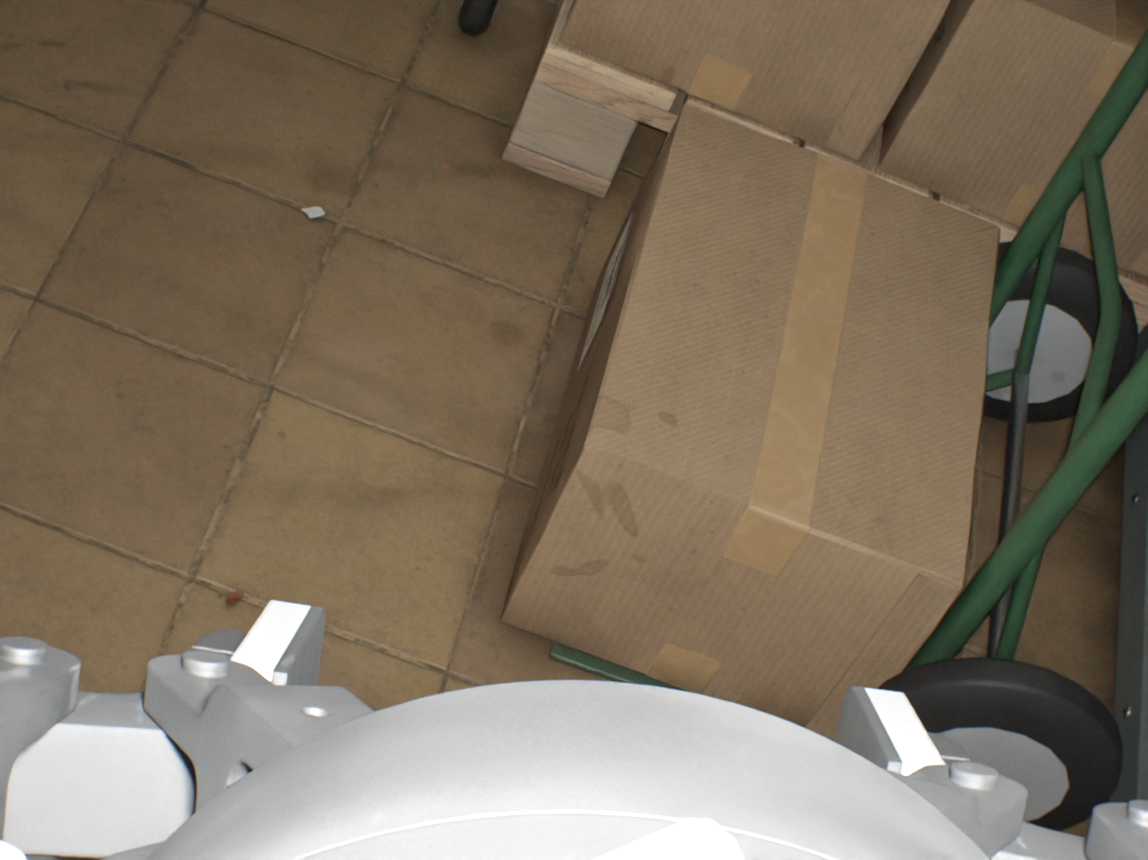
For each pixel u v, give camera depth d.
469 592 1.610
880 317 1.601
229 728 0.193
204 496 1.588
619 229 1.910
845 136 1.822
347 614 1.563
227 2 1.938
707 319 1.543
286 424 1.655
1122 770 1.654
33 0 1.862
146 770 0.212
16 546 1.508
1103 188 1.583
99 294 1.677
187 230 1.748
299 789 0.123
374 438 1.673
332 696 0.197
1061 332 1.795
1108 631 1.791
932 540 1.474
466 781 0.114
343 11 1.980
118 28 1.873
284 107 1.874
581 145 1.887
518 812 0.108
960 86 1.762
